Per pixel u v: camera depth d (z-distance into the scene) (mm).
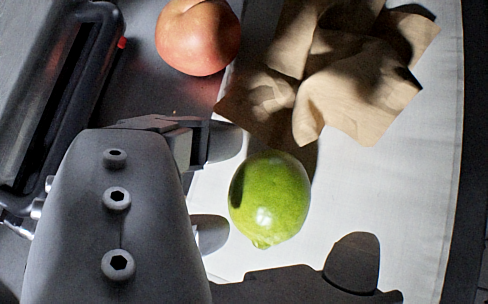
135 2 439
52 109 361
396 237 176
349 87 188
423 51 193
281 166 195
